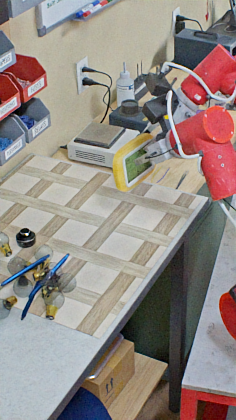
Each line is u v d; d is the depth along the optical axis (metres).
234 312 1.368
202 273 2.366
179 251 1.896
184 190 1.973
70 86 2.187
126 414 2.086
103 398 2.053
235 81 1.609
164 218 1.760
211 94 1.618
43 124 1.743
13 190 1.895
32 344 1.415
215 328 1.561
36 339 1.427
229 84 1.616
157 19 2.660
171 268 1.947
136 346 2.446
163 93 1.605
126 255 1.642
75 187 1.895
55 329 1.449
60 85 2.129
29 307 1.496
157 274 1.607
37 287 1.518
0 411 1.270
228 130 1.397
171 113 1.524
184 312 2.049
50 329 1.450
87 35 2.200
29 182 1.926
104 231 1.724
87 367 1.364
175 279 1.963
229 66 1.590
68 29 2.085
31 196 1.867
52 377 1.338
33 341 1.422
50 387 1.317
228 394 1.410
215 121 1.385
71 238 1.706
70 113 2.231
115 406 2.114
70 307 1.501
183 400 1.463
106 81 2.403
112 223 1.751
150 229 1.724
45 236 1.717
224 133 1.391
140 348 2.441
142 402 2.123
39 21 1.910
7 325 1.464
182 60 2.726
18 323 1.468
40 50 1.976
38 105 1.764
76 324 1.457
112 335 1.444
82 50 2.196
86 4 2.122
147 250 1.655
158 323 2.319
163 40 2.764
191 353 1.501
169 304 2.241
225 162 1.389
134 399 2.134
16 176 1.955
